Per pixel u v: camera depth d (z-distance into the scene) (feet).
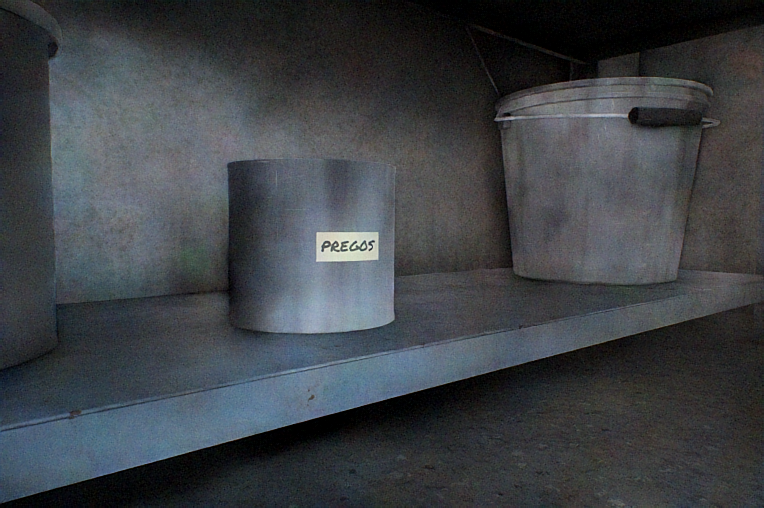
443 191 2.917
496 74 3.143
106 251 1.886
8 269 0.998
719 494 1.260
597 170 2.291
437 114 2.860
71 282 1.823
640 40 3.270
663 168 2.294
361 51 2.529
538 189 2.443
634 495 1.249
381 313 1.411
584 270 2.373
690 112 2.182
